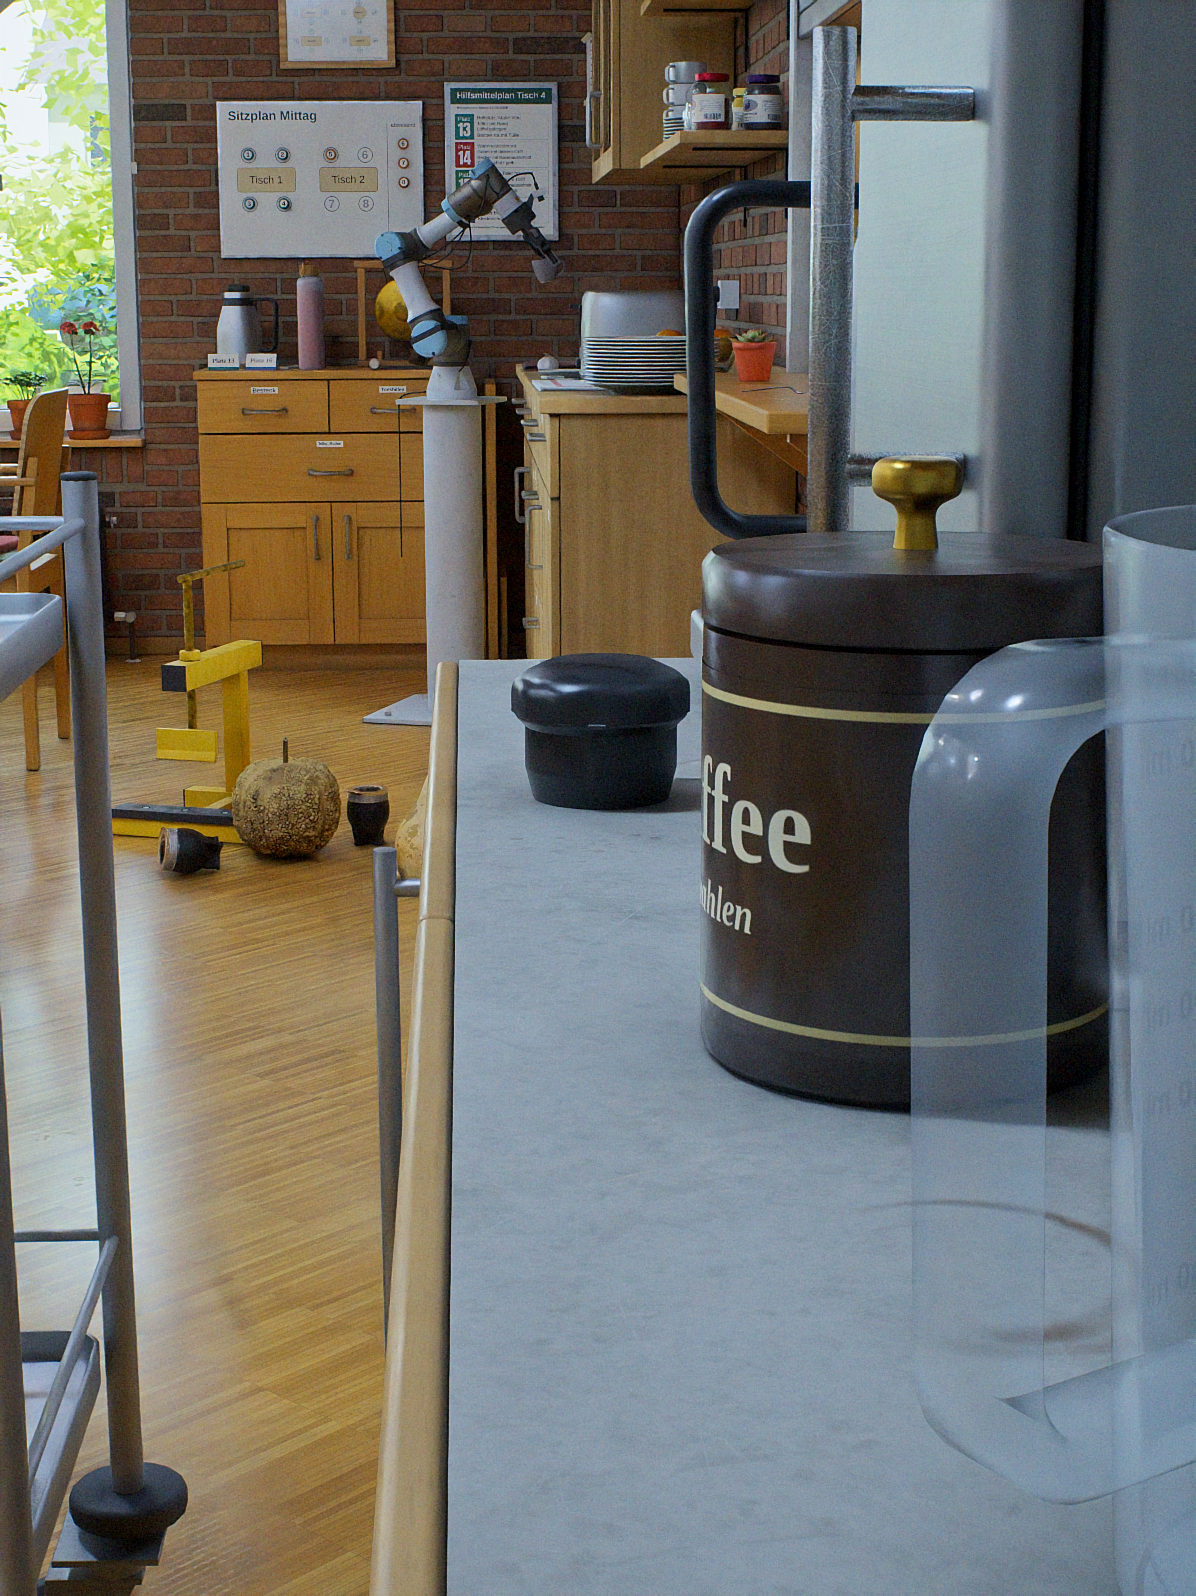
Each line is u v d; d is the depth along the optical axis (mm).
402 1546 372
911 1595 358
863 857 556
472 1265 480
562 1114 567
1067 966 571
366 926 4195
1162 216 641
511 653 7163
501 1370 433
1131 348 648
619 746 889
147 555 7256
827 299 662
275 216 7059
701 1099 578
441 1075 597
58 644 1662
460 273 7137
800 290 4450
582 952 705
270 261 7098
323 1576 2076
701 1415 416
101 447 7187
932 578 542
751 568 563
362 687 6689
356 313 7142
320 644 6941
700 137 4558
